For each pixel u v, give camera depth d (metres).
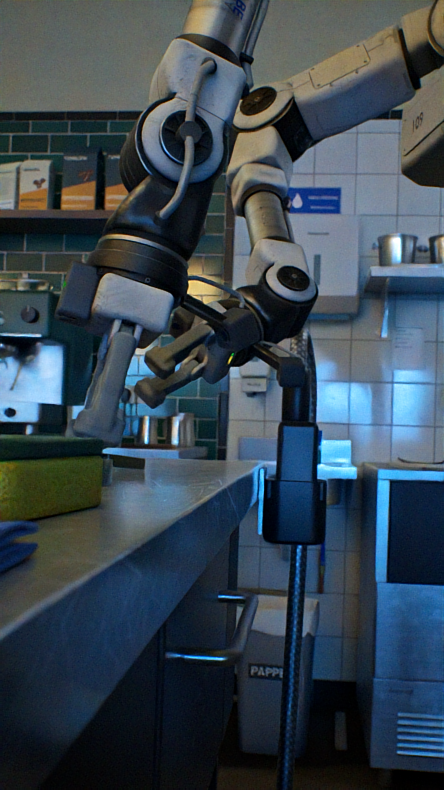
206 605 0.670
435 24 0.932
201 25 0.541
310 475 0.901
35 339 2.379
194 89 0.511
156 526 0.301
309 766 2.271
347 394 2.799
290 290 0.819
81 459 0.345
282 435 0.910
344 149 2.840
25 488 0.295
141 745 0.410
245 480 0.707
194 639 0.601
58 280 2.923
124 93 2.936
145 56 2.935
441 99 0.812
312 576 2.782
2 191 2.843
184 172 0.500
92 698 0.206
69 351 2.554
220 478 0.623
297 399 0.924
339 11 2.871
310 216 2.711
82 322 0.522
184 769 0.569
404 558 2.151
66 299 0.501
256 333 0.567
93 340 2.899
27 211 2.716
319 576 2.779
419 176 0.933
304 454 0.905
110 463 0.505
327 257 2.697
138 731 0.401
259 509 0.900
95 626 0.207
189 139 0.502
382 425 2.783
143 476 0.613
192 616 0.586
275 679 2.329
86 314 0.503
